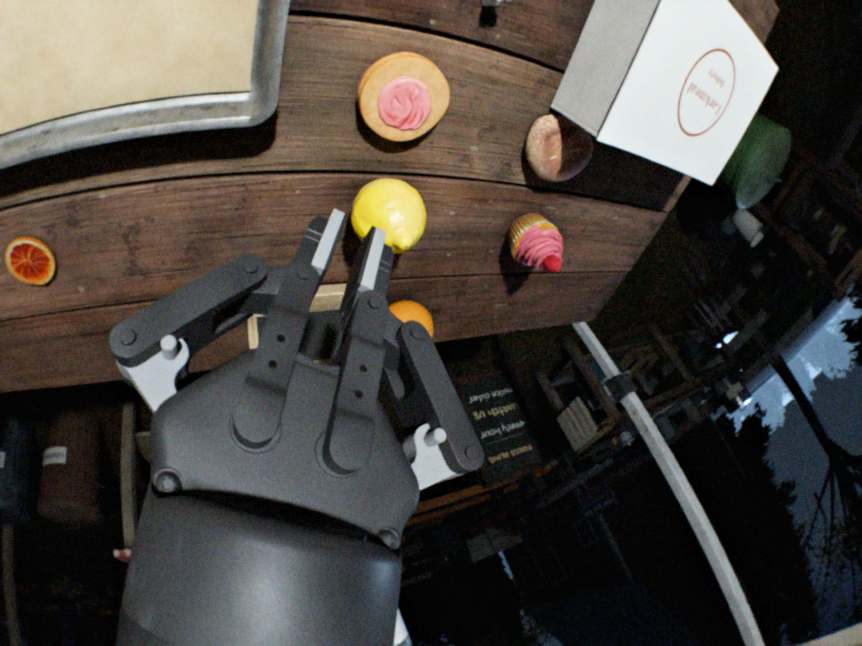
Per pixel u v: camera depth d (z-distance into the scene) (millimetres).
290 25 207
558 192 436
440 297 512
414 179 356
